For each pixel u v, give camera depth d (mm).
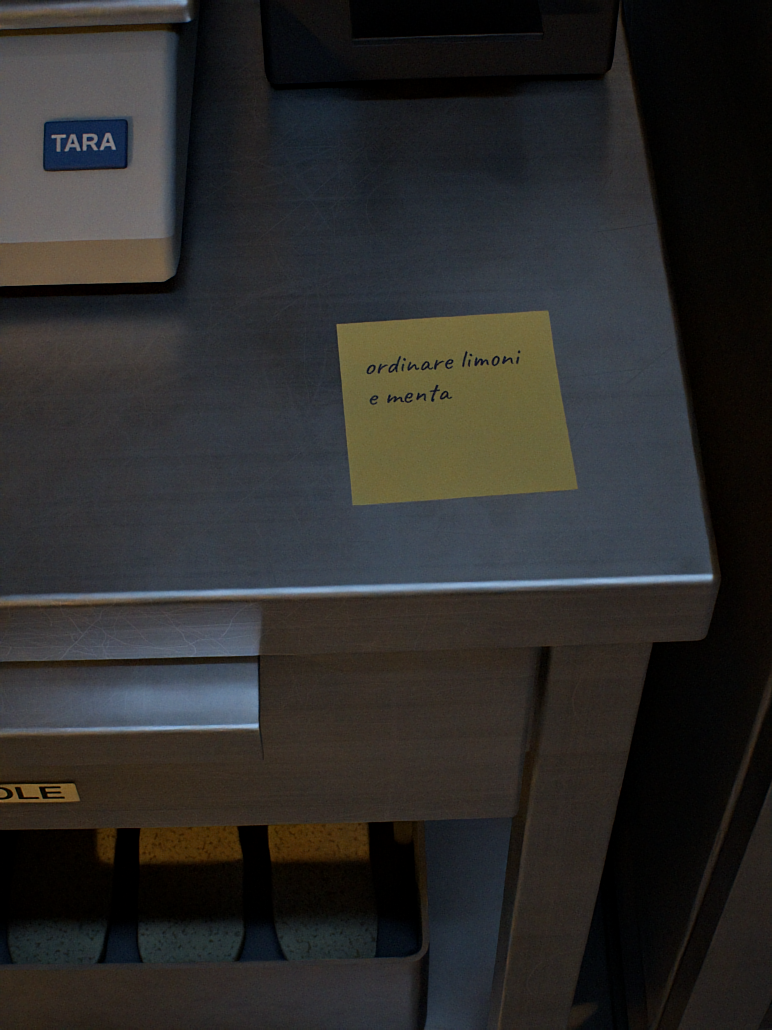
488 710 716
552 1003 1029
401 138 747
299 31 735
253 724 653
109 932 1269
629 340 687
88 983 1130
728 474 950
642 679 739
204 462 655
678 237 1071
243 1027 1200
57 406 670
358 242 714
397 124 751
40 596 624
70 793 760
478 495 647
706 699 1028
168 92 674
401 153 742
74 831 1291
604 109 757
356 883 1269
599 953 1475
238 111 756
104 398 672
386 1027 1207
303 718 716
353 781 760
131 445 660
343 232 717
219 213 723
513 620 642
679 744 1121
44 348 685
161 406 669
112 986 1135
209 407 669
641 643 716
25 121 672
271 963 1115
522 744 740
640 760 1284
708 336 991
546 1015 1045
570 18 736
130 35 680
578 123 752
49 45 677
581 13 734
